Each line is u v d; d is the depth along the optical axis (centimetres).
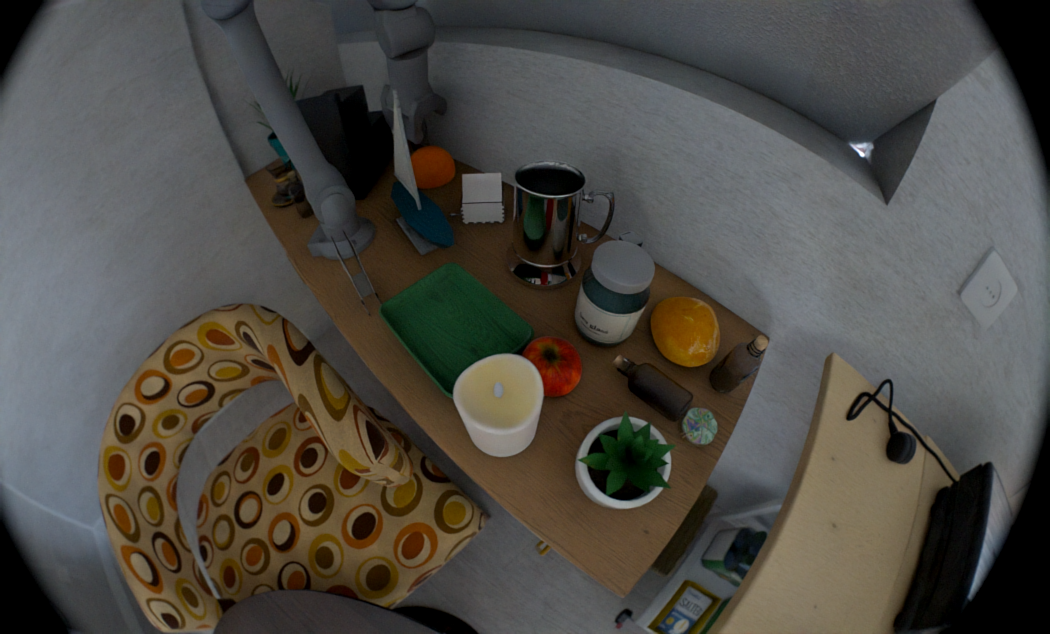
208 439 98.1
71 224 33.6
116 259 51.3
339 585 44.9
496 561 81.1
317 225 58.7
